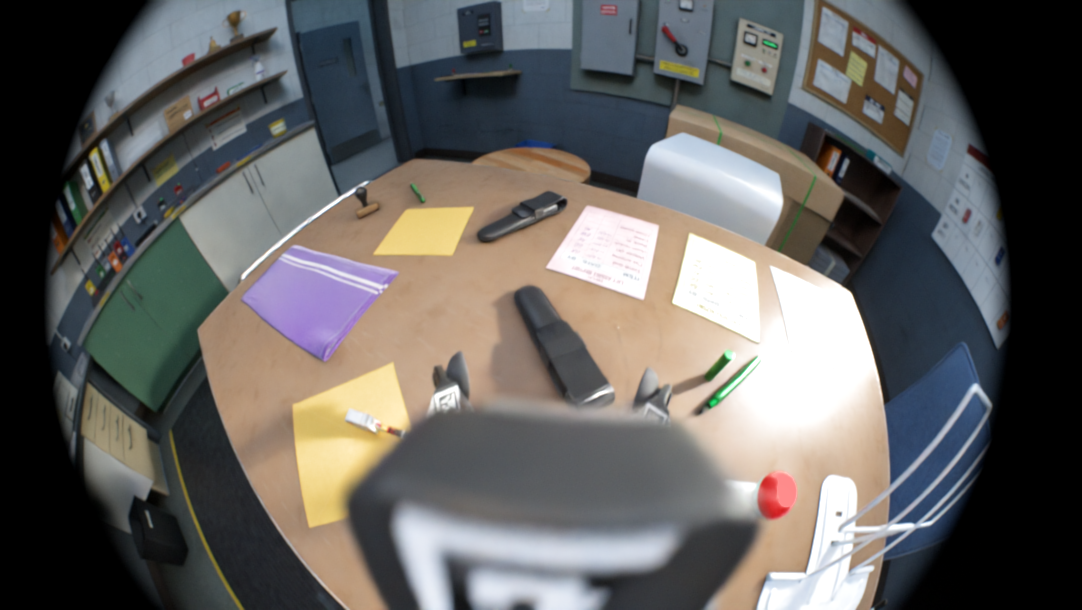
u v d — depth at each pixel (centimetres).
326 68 233.3
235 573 34.3
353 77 274.5
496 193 58.1
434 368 20.6
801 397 24.5
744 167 57.6
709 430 24.2
